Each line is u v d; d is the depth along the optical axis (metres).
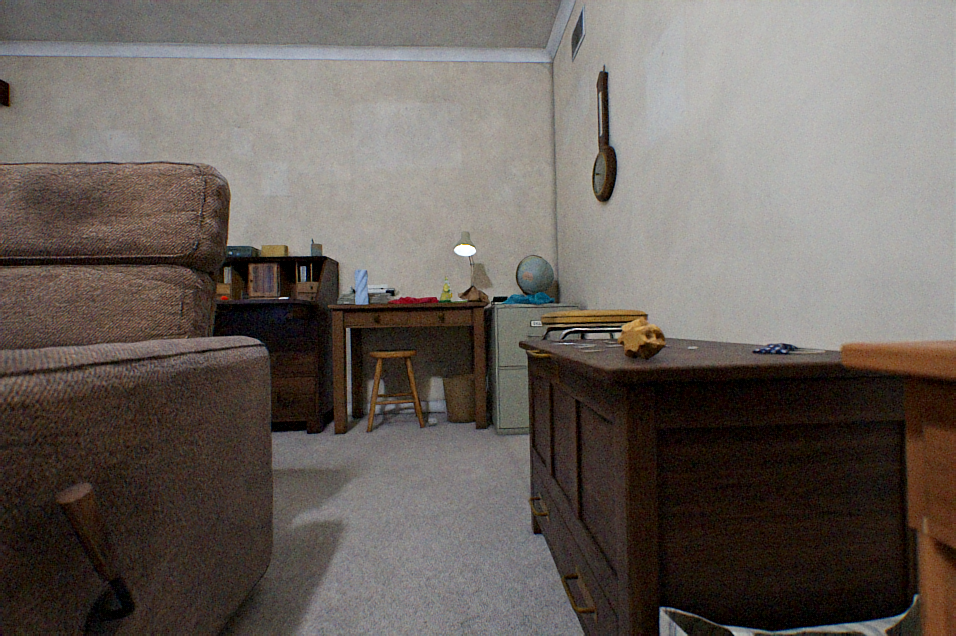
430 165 2.905
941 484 0.273
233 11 2.498
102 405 0.512
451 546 1.159
